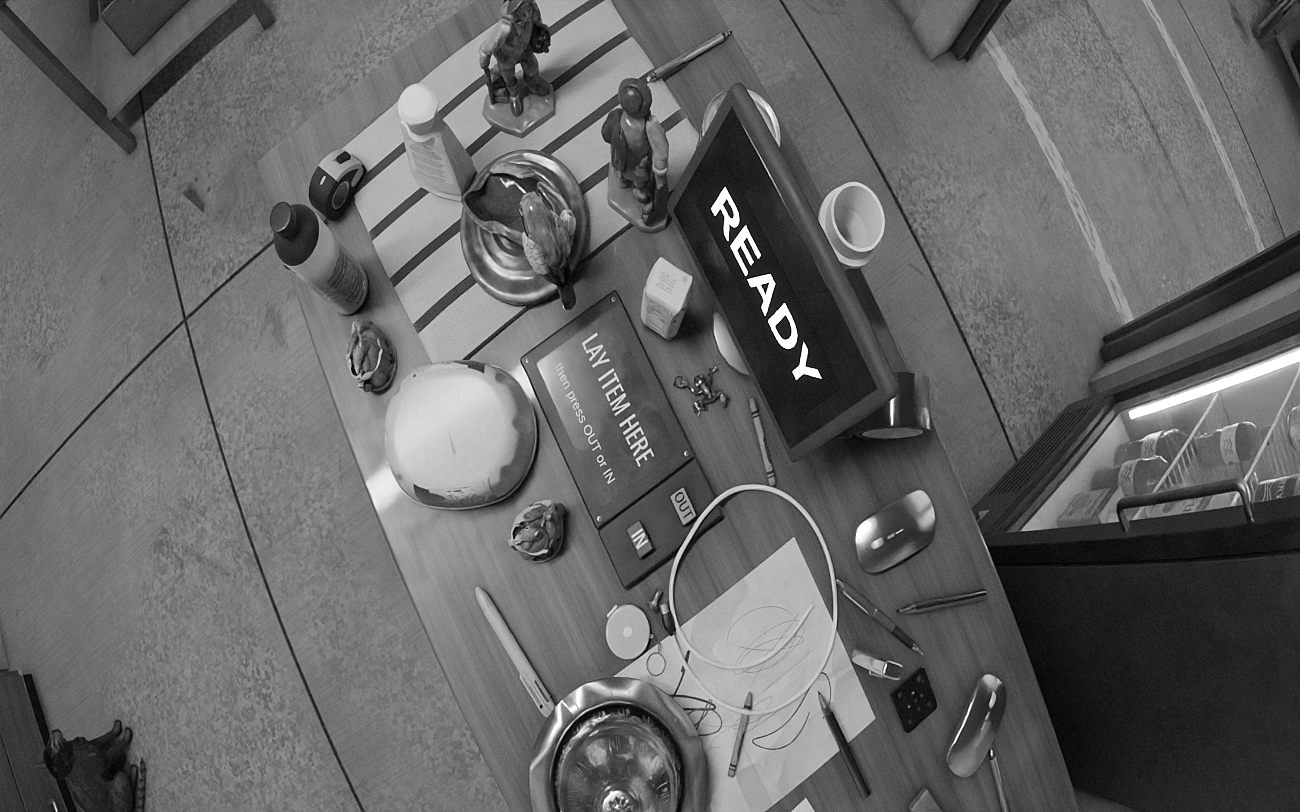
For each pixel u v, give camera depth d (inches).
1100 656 42.25
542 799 27.87
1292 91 82.70
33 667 61.86
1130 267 74.12
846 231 28.87
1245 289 46.19
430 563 30.32
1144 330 63.06
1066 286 73.21
